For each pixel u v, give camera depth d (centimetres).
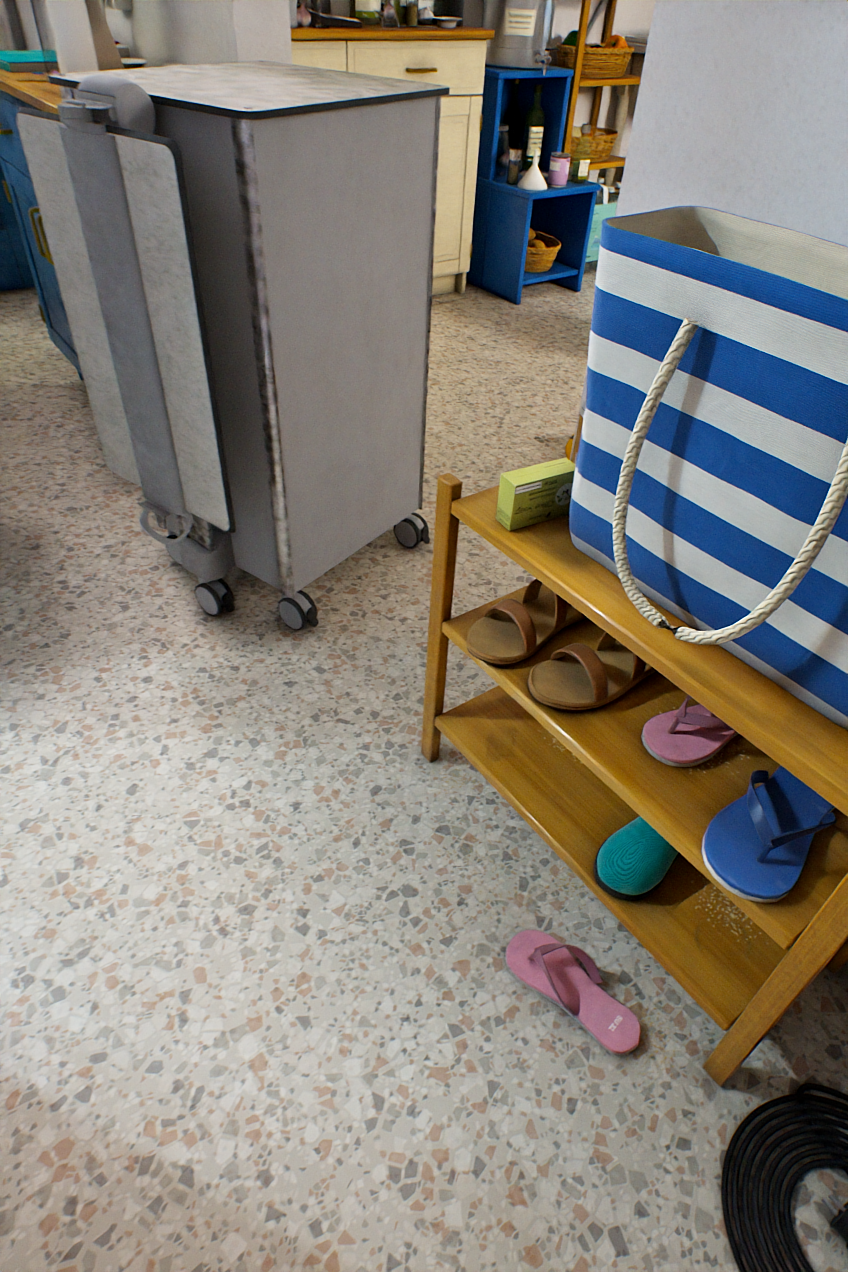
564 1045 97.4
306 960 104.3
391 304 135.9
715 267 61.4
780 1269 81.4
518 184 288.7
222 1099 91.3
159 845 116.7
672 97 82.3
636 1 325.9
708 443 68.5
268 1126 89.4
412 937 107.4
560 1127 90.5
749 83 75.4
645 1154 88.8
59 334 220.9
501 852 118.2
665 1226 83.8
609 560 85.1
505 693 127.2
